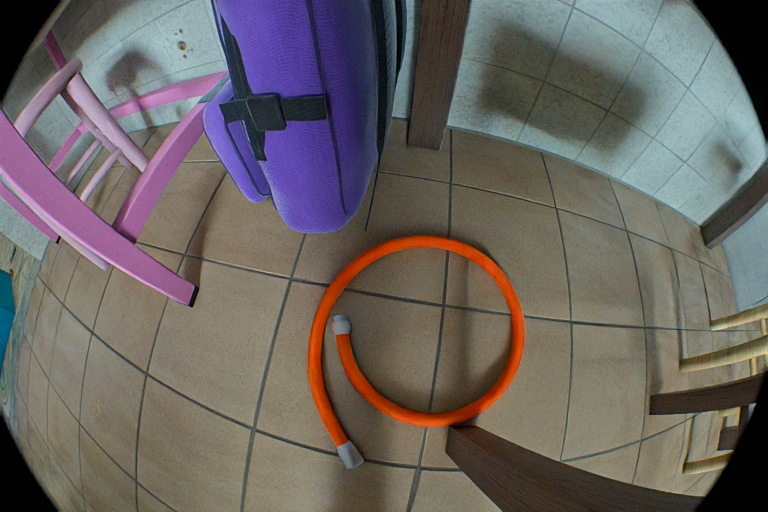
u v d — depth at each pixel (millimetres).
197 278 333
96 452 184
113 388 246
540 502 76
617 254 348
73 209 117
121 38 247
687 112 195
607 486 56
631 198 410
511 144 452
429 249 351
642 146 325
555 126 387
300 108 161
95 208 409
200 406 257
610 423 230
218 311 313
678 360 249
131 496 165
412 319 312
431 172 411
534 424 248
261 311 315
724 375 191
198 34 302
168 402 253
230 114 169
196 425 244
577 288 324
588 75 270
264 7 99
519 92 354
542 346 291
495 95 375
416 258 346
